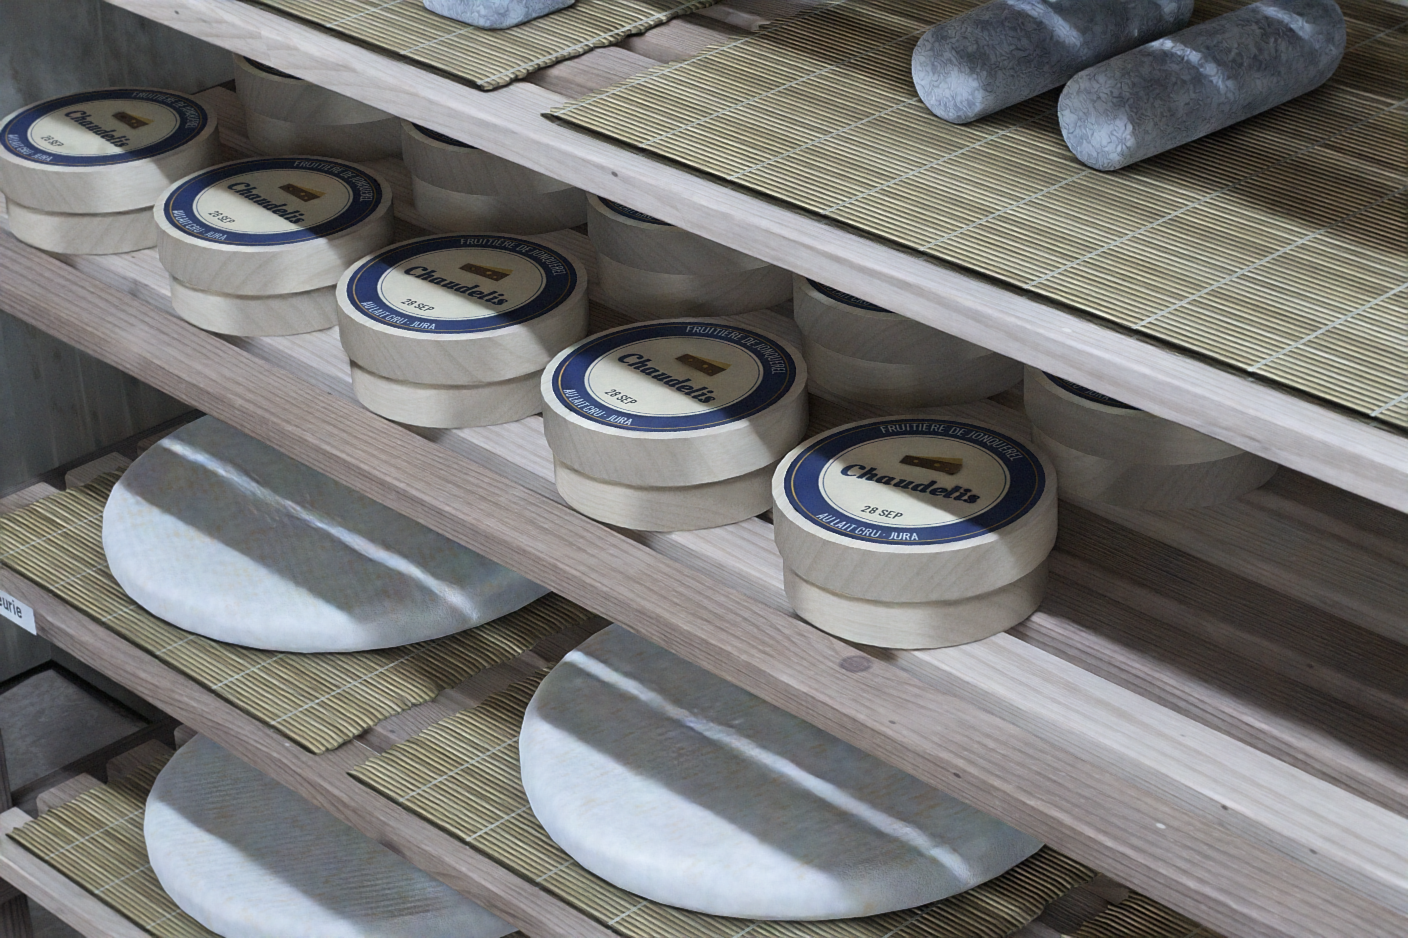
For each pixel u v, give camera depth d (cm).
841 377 191.6
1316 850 152.0
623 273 202.9
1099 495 179.9
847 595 167.6
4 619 317.3
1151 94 154.8
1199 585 172.2
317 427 191.5
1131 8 166.0
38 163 211.6
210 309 202.2
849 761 195.9
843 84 167.8
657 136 162.9
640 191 160.7
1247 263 147.7
